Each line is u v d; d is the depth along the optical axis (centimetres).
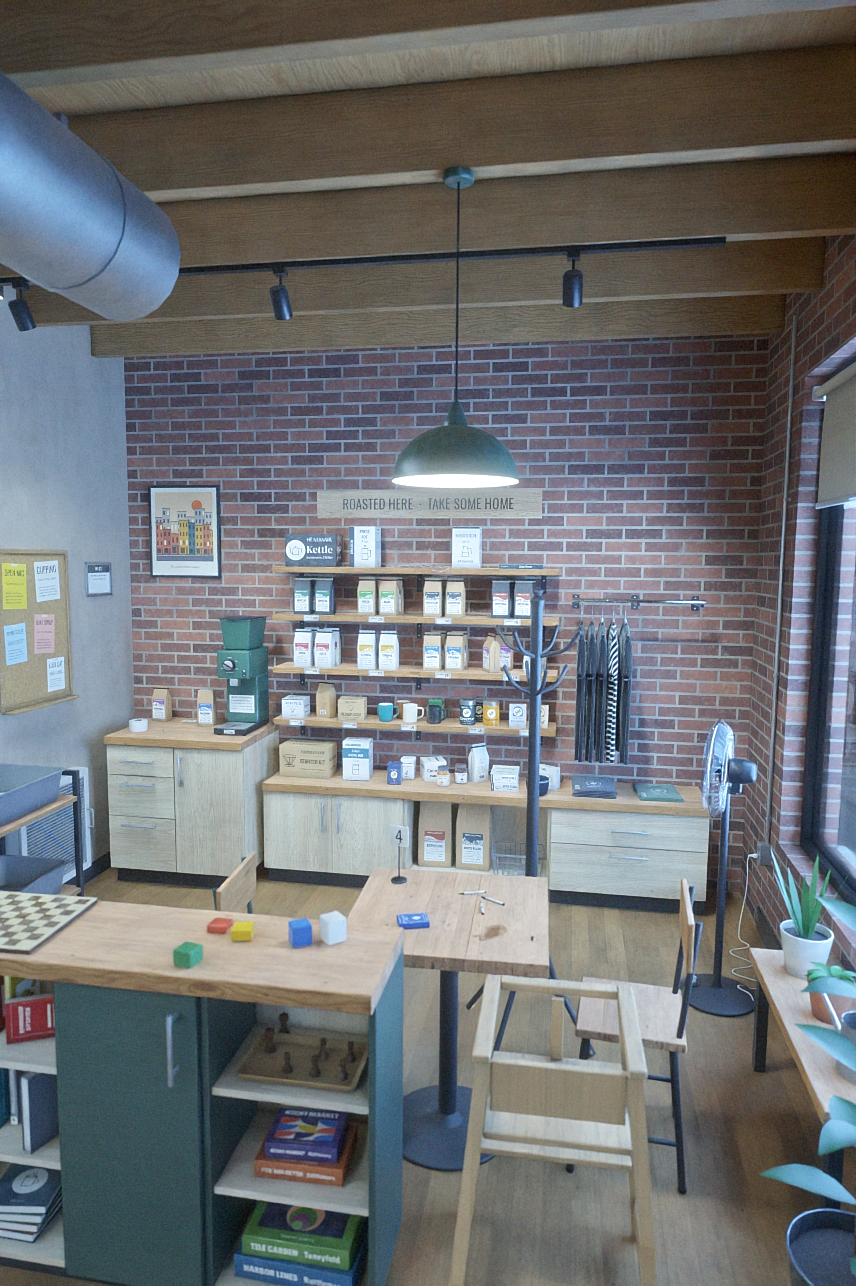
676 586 441.3
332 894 446.1
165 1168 191.1
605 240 283.4
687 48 214.1
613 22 167.9
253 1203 218.9
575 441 442.7
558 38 210.5
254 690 463.0
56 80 190.0
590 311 402.2
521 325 408.6
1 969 190.9
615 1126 184.6
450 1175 243.2
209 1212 192.6
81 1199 196.1
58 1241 207.0
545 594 454.0
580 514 446.2
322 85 232.3
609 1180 241.8
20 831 389.0
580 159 225.4
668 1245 219.0
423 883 276.9
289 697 468.9
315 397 465.0
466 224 290.9
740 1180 242.2
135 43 182.0
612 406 437.5
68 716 438.4
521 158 227.9
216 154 242.6
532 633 299.3
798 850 365.3
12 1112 213.0
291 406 467.9
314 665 467.5
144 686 502.1
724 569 436.1
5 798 331.7
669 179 277.9
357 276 359.8
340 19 173.8
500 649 450.8
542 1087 179.3
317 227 300.2
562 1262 213.4
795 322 362.3
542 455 446.4
